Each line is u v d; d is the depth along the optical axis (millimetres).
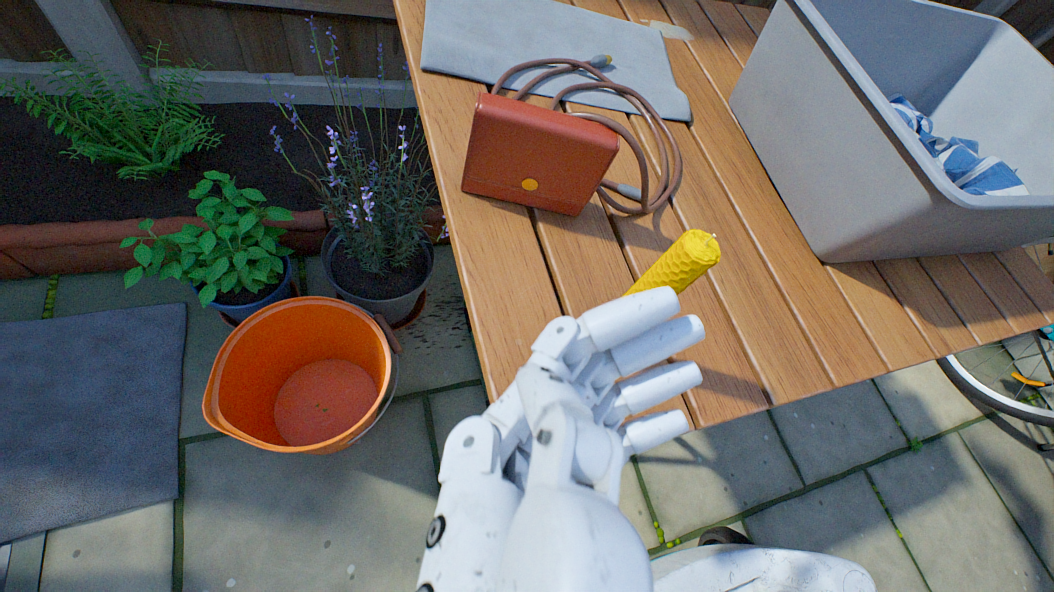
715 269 396
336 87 1143
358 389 948
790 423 1220
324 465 870
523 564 70
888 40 525
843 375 380
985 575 1168
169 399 841
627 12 568
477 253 335
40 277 893
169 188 957
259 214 739
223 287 698
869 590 658
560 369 135
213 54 1016
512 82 436
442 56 411
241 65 1059
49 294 878
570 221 375
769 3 1311
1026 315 497
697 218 421
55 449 766
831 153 405
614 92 475
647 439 170
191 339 909
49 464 754
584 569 62
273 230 787
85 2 824
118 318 880
